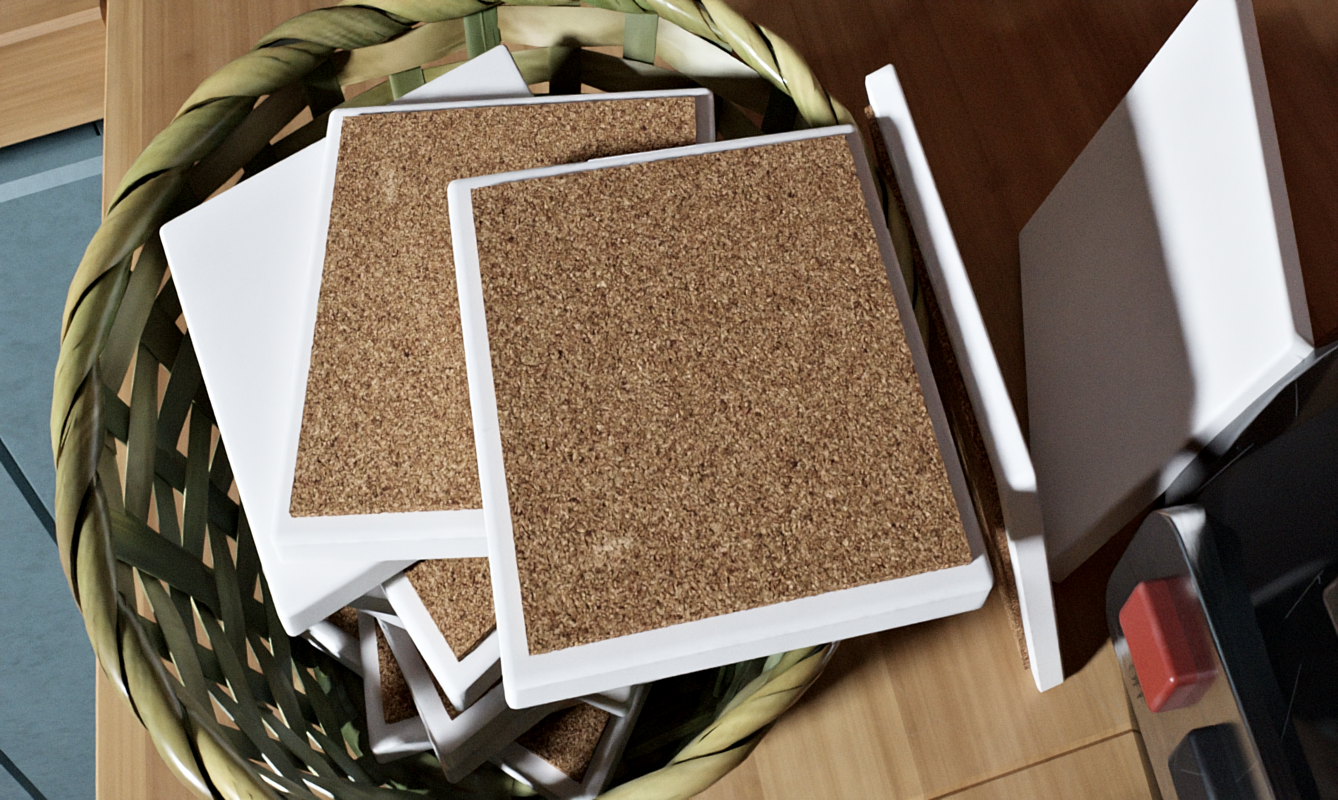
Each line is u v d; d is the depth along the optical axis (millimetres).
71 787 927
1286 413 277
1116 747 341
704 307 276
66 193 573
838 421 265
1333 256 411
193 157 330
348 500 270
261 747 286
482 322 272
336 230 303
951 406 331
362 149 314
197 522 329
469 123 317
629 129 313
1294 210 420
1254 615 277
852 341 274
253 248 315
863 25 466
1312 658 261
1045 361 382
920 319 294
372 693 329
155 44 479
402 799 315
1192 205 328
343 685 358
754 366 269
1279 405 280
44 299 611
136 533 296
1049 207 400
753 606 246
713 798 340
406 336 288
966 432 296
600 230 283
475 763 314
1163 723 302
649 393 265
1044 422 375
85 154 571
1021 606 314
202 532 330
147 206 320
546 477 254
